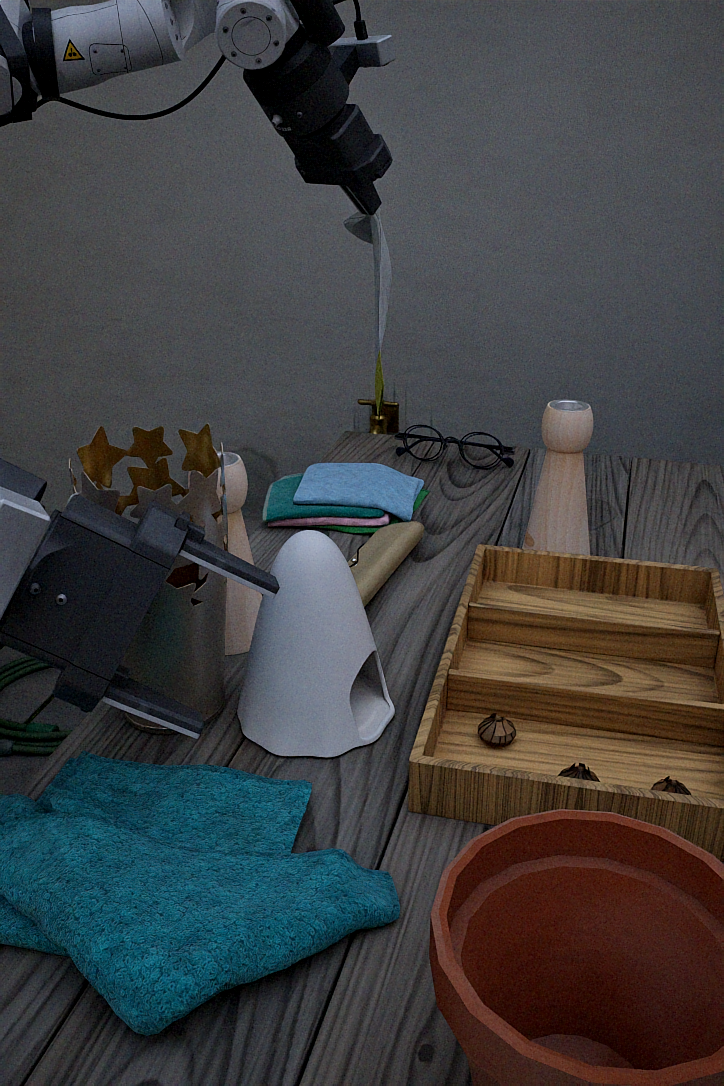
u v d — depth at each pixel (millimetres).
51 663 506
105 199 1913
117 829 518
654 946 403
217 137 1798
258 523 2140
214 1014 450
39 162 1919
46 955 481
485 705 649
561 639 722
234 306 1934
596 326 1752
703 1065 301
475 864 392
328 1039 438
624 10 1525
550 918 416
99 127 1853
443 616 788
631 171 1624
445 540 919
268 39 860
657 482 1049
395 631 767
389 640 755
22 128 1898
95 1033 441
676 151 1592
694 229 1635
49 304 2052
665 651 705
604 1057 421
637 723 626
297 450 2034
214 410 2049
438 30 1614
